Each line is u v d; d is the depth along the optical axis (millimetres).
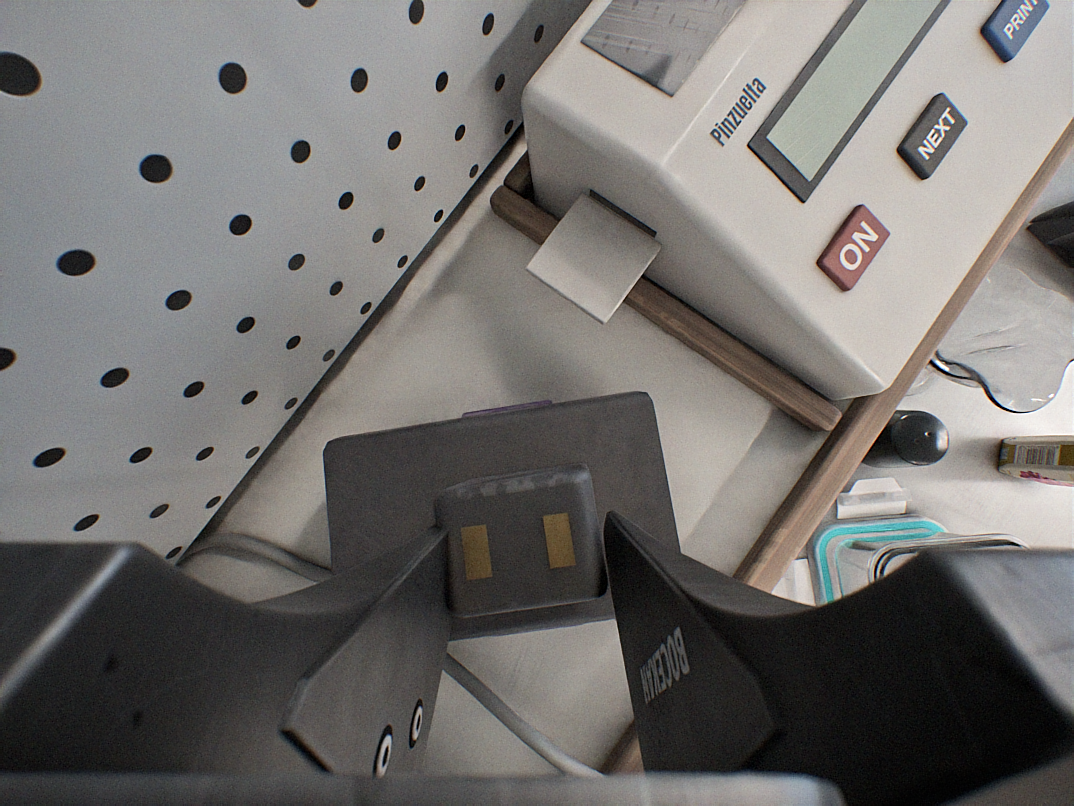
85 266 98
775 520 196
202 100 98
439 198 195
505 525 112
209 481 181
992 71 167
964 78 165
